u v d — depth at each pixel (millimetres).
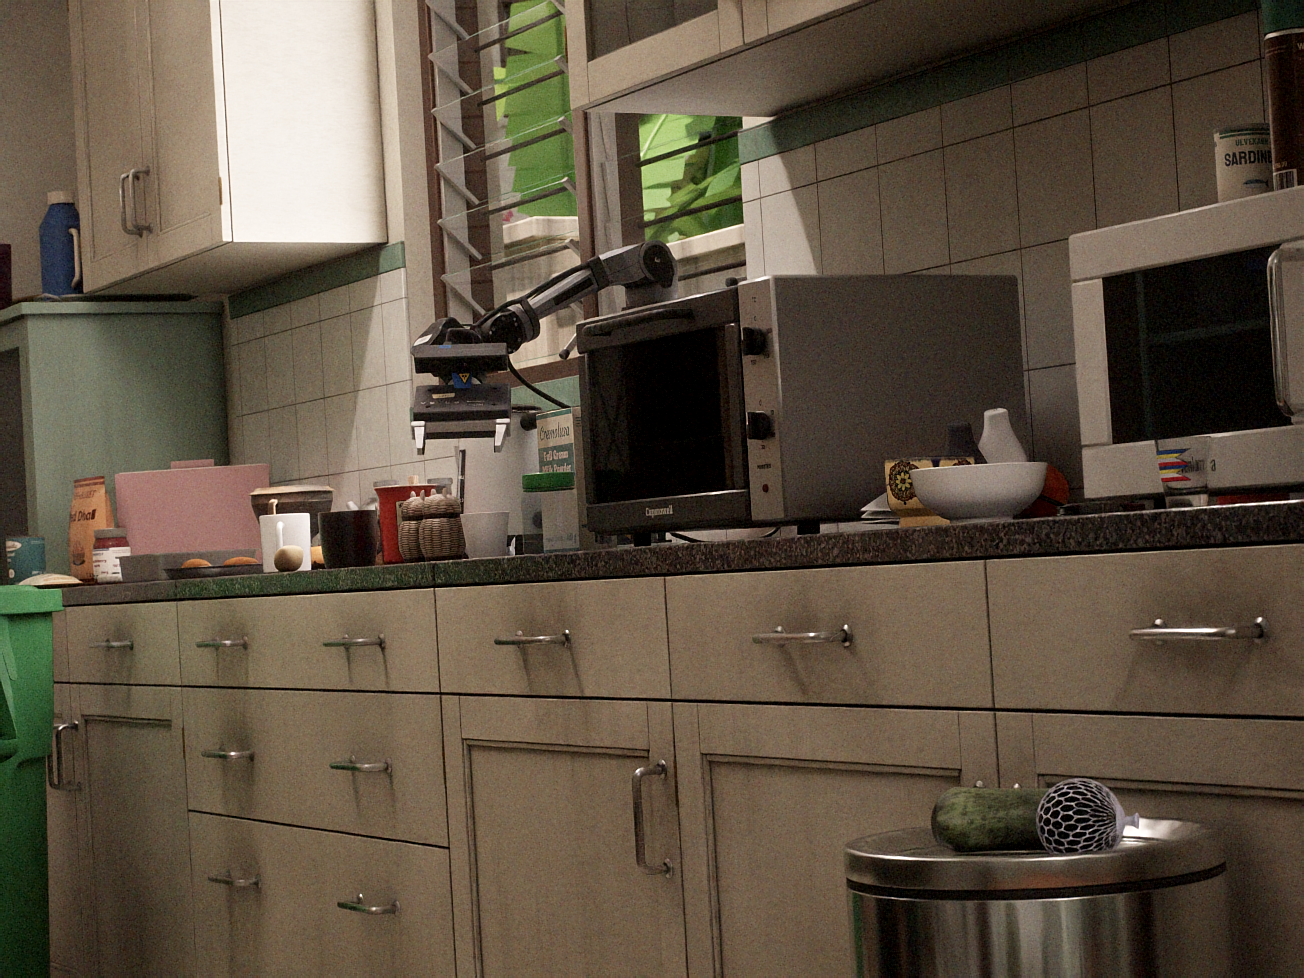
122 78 5397
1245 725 2217
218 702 4294
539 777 3346
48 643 4453
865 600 2692
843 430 3066
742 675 2902
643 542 3415
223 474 5522
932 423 3125
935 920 2072
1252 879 2228
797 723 2811
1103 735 2377
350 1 5069
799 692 2805
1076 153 3289
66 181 6520
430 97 5018
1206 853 2101
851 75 3593
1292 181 2450
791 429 3033
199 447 5809
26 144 6478
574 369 4565
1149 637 2258
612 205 4487
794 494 3030
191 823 4424
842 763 2744
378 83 5096
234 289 5716
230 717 4250
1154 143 3163
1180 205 3128
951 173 3512
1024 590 2467
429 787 3610
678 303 3208
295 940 4047
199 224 5025
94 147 5564
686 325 3194
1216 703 2246
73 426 5680
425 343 3739
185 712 4429
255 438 5686
